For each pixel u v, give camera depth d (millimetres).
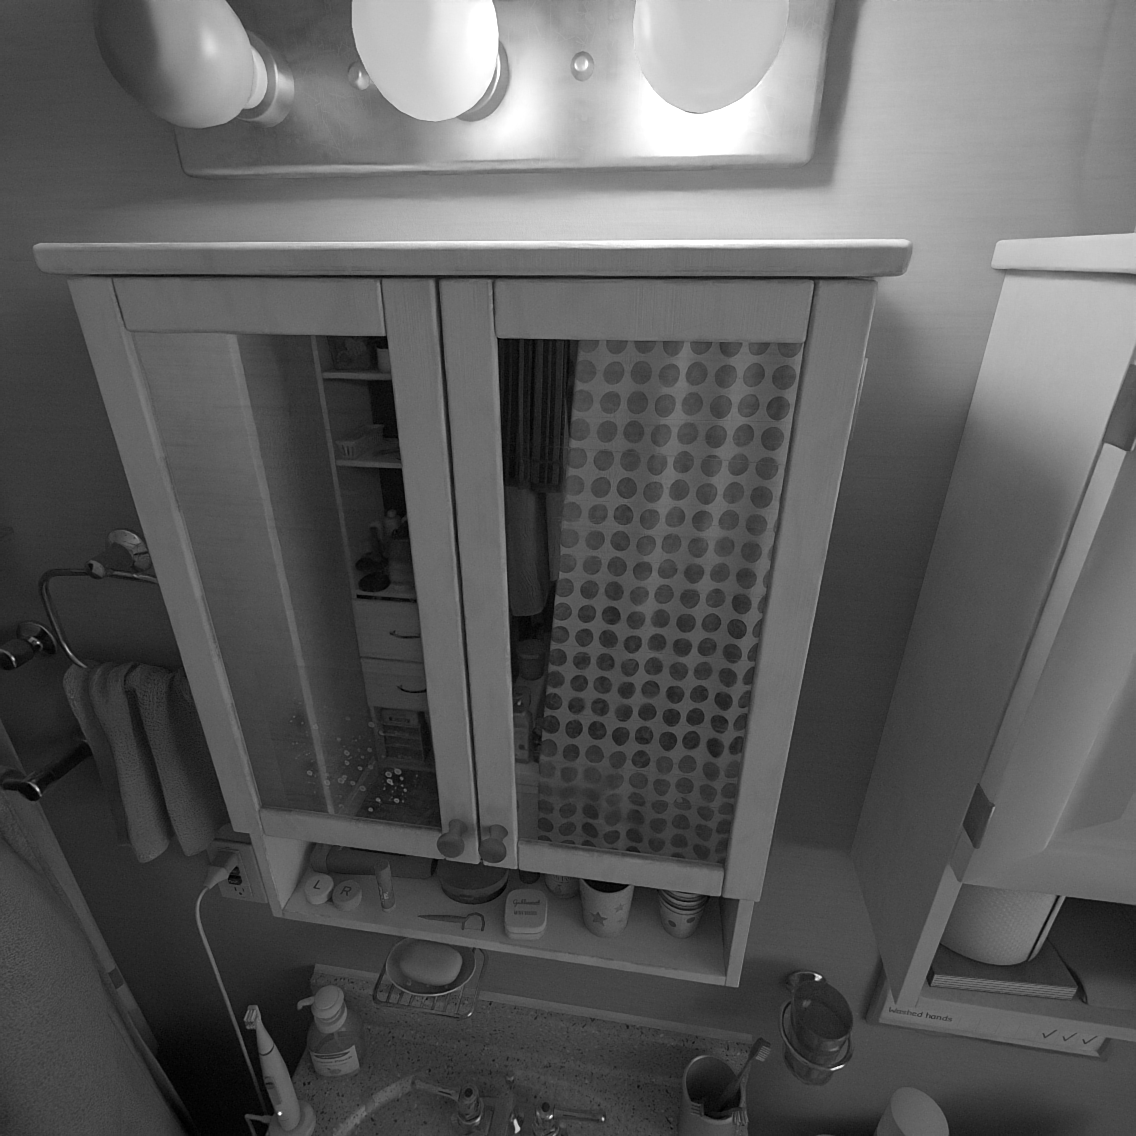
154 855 735
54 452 644
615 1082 898
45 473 656
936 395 497
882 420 511
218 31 357
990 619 446
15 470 661
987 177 435
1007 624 424
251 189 511
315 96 446
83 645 751
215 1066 1137
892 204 450
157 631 724
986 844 449
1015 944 544
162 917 964
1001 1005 546
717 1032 871
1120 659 377
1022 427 422
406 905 721
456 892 713
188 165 478
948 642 506
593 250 362
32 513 681
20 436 642
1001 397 451
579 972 866
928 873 514
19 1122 651
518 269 373
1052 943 591
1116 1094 804
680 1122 830
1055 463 384
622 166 439
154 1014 1092
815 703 631
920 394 499
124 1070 817
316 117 451
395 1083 897
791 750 659
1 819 662
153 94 362
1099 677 384
